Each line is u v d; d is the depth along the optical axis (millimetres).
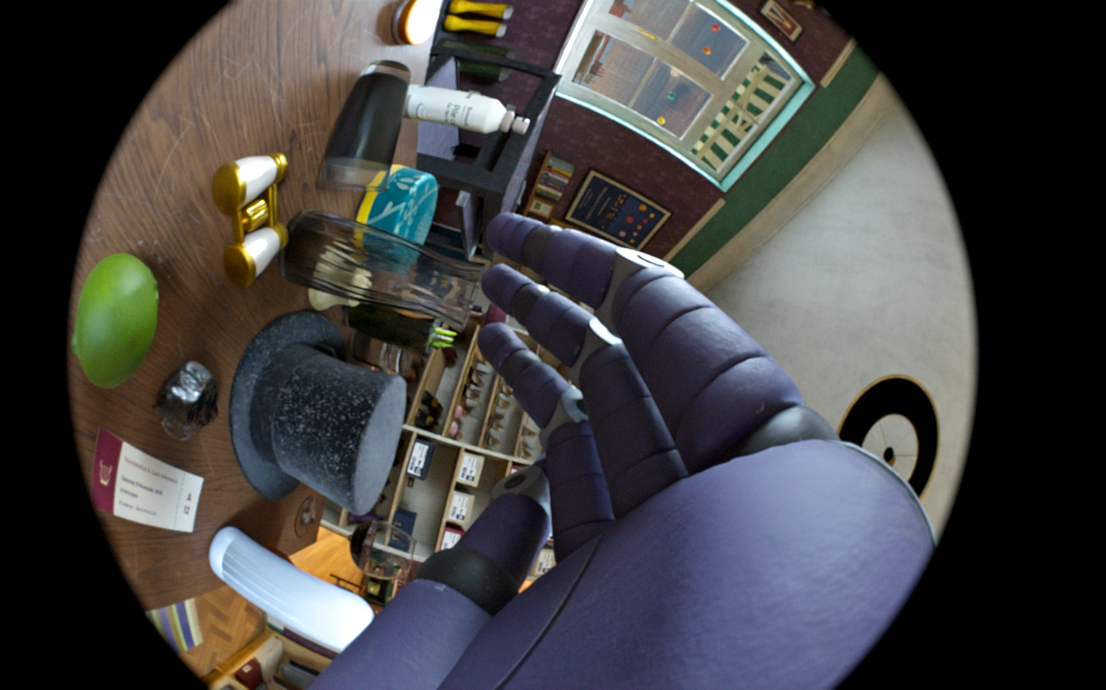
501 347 101
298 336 265
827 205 867
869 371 600
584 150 1516
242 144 86
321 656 820
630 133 1320
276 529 246
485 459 1961
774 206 1292
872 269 582
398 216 315
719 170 1425
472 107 239
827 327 922
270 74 64
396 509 1442
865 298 649
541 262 71
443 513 1514
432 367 1790
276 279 200
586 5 612
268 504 232
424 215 396
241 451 175
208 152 60
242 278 133
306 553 1732
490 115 248
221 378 147
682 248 1984
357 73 148
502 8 640
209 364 130
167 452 75
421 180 328
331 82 128
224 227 109
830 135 580
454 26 700
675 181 1512
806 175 944
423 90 224
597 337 71
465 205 680
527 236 75
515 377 96
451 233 2288
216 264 115
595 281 60
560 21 752
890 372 459
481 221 1090
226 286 133
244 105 64
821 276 979
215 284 120
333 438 212
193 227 78
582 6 623
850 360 737
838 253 833
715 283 2015
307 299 268
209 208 86
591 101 1293
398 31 136
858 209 610
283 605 113
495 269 100
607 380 60
